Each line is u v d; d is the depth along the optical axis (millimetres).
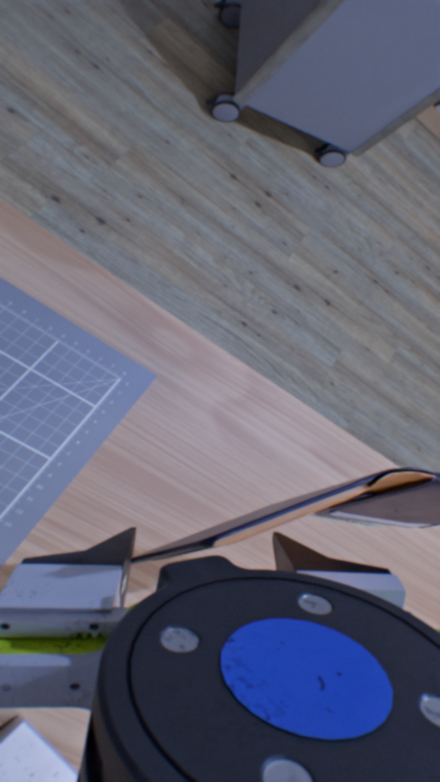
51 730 339
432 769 84
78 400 397
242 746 83
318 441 493
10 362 382
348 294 1664
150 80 1522
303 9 1332
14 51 1345
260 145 1658
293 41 1346
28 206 1250
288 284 1560
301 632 107
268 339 1471
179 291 1379
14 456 366
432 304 1839
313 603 117
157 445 419
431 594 505
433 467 1630
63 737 341
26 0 1401
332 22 1304
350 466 502
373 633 110
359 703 93
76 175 1331
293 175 1691
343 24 1308
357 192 1813
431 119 2117
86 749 94
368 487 243
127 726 83
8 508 356
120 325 432
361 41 1347
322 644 105
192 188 1490
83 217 1308
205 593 115
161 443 421
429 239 1928
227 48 1699
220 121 1603
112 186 1371
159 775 77
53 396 389
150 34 1566
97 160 1371
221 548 421
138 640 100
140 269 1343
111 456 400
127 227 1358
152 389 430
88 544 376
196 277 1415
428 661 105
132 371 423
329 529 472
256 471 454
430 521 320
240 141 1623
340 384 1549
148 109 1491
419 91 1479
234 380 468
